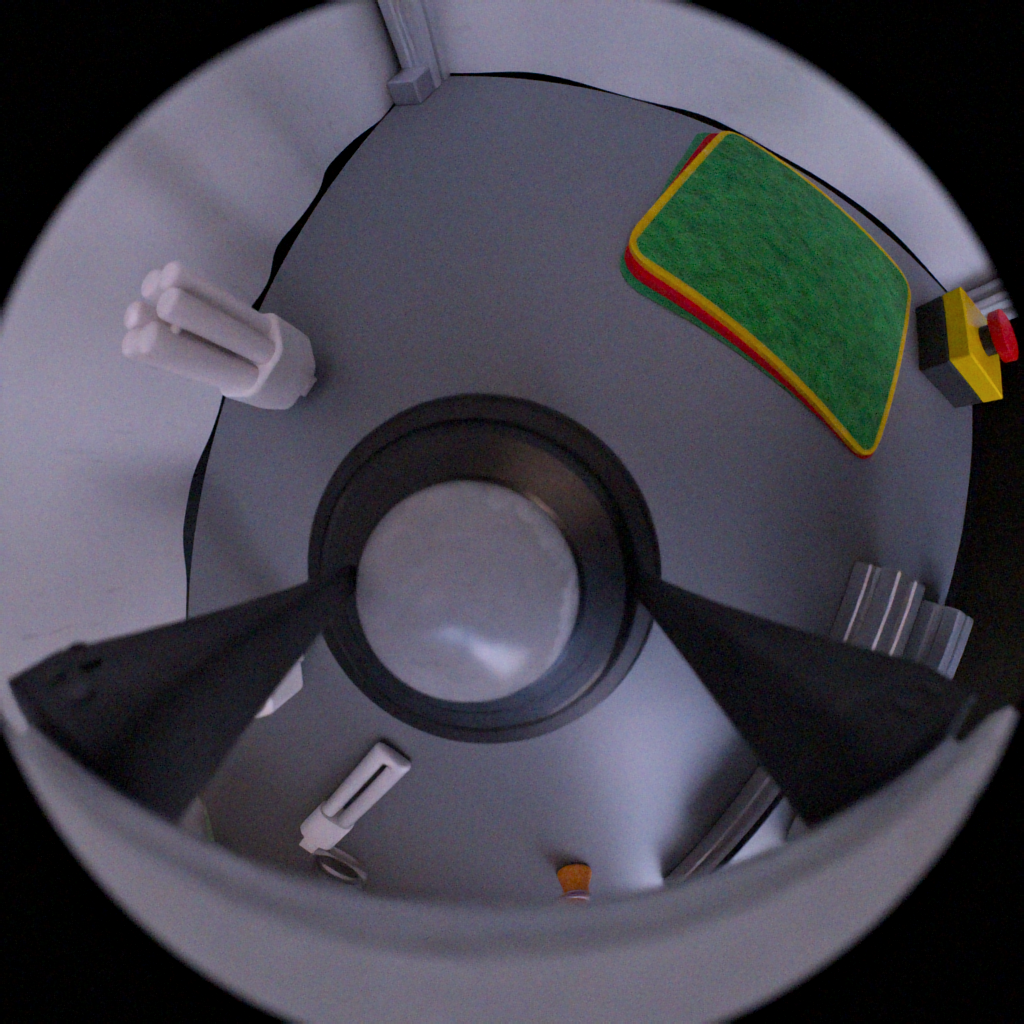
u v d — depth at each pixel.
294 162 0.138
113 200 0.055
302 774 0.200
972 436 0.145
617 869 0.188
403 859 0.200
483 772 0.188
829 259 0.144
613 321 0.168
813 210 0.141
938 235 0.098
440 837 0.195
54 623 0.088
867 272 0.141
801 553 0.167
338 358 0.179
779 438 0.164
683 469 0.170
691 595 0.084
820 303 0.149
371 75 0.123
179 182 0.082
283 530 0.188
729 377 0.164
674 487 0.171
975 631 0.332
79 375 0.082
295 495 0.186
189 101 0.050
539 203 0.165
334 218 0.174
